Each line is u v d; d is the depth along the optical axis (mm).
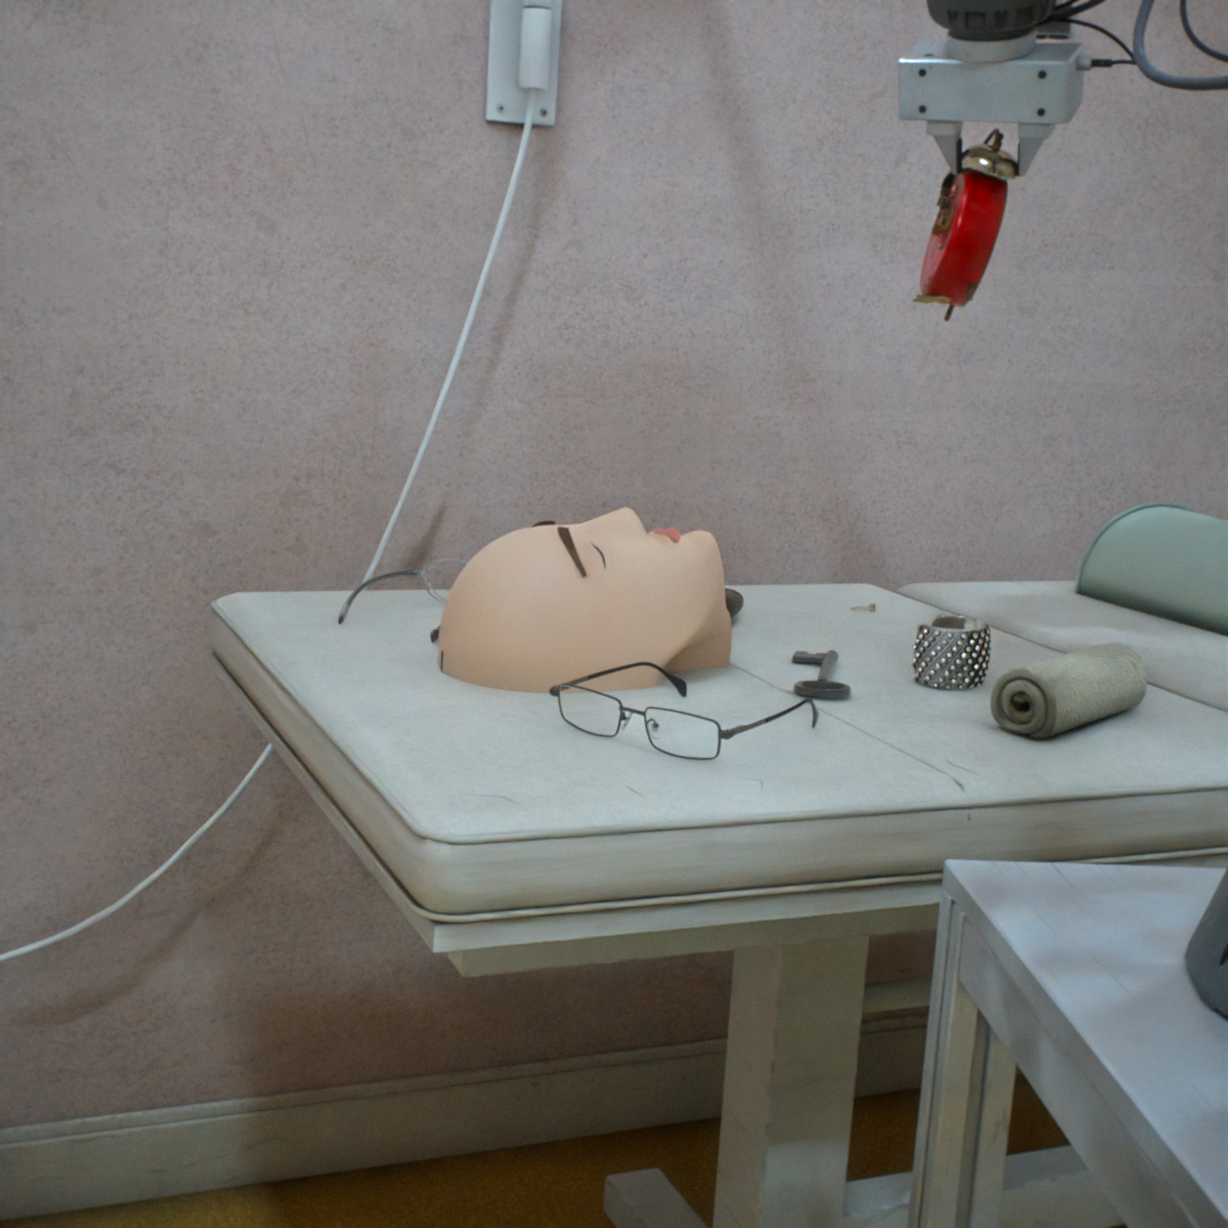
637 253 1751
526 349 1727
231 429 1632
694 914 998
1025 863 968
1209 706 1307
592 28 1688
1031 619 1600
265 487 1655
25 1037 1672
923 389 1909
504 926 953
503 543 1252
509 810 953
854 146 1819
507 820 944
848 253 1841
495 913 944
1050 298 1948
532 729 1116
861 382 1878
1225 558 1616
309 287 1634
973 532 1971
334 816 1137
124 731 1650
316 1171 1802
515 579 1217
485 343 1710
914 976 2064
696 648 1311
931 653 1293
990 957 885
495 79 1655
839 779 1047
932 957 2068
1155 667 1430
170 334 1594
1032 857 1077
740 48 1750
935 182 1864
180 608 1647
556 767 1035
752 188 1785
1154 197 1974
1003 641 1491
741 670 1320
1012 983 849
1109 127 1933
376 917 1786
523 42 1626
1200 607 1607
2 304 1535
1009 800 1060
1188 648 1511
